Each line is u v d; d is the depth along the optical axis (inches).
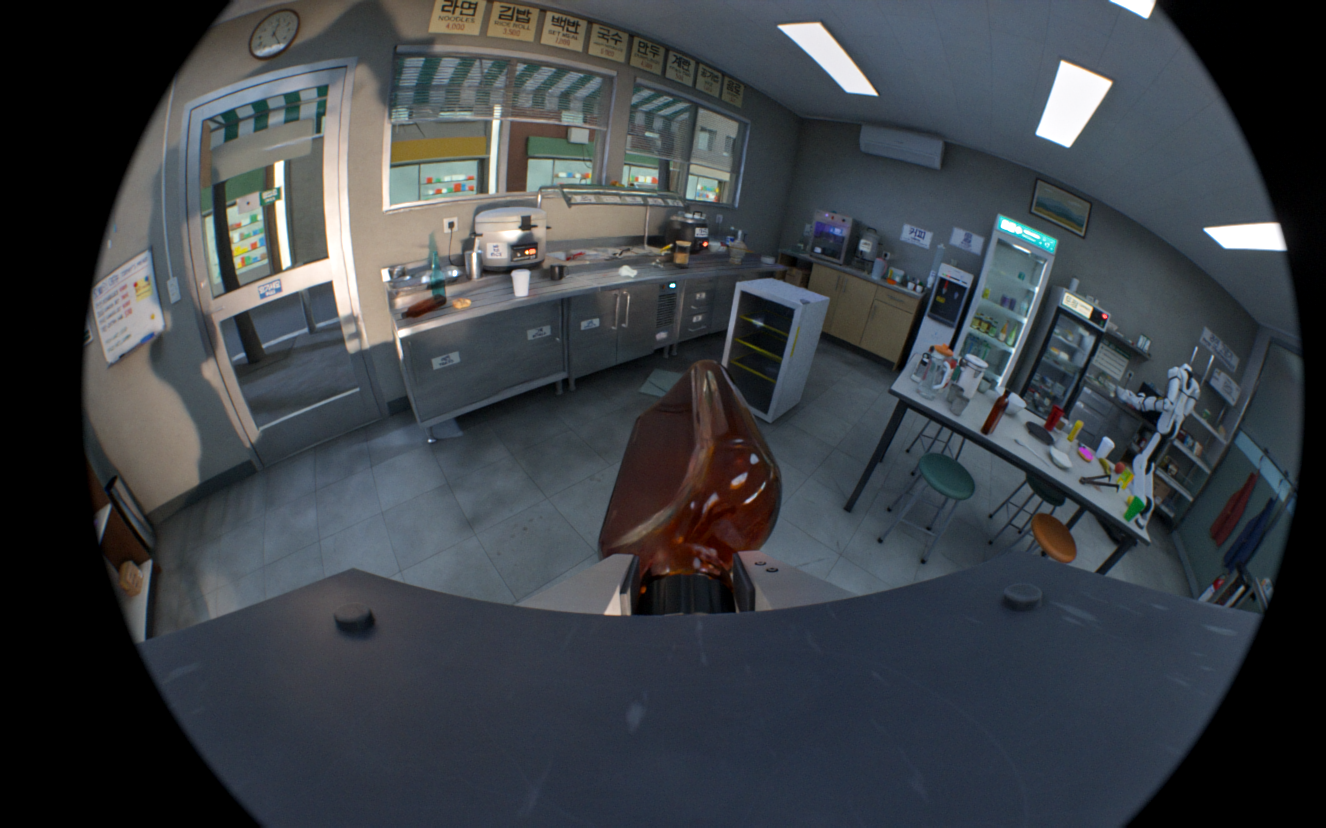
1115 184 50.02
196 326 24.45
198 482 28.84
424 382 63.24
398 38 32.72
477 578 47.15
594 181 94.20
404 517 52.44
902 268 142.56
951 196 114.88
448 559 48.40
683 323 118.26
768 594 3.13
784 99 123.43
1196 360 47.56
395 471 60.87
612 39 67.10
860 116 119.06
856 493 68.79
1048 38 20.20
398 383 74.33
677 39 76.37
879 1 36.68
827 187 151.59
